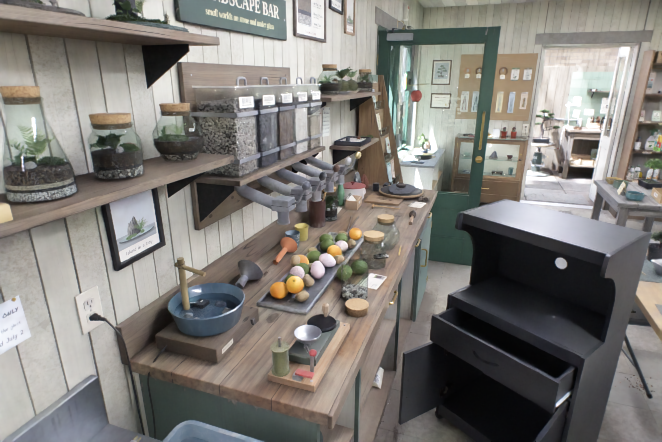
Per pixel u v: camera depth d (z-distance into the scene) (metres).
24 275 0.962
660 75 5.065
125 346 1.130
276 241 2.127
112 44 1.116
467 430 2.039
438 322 1.859
